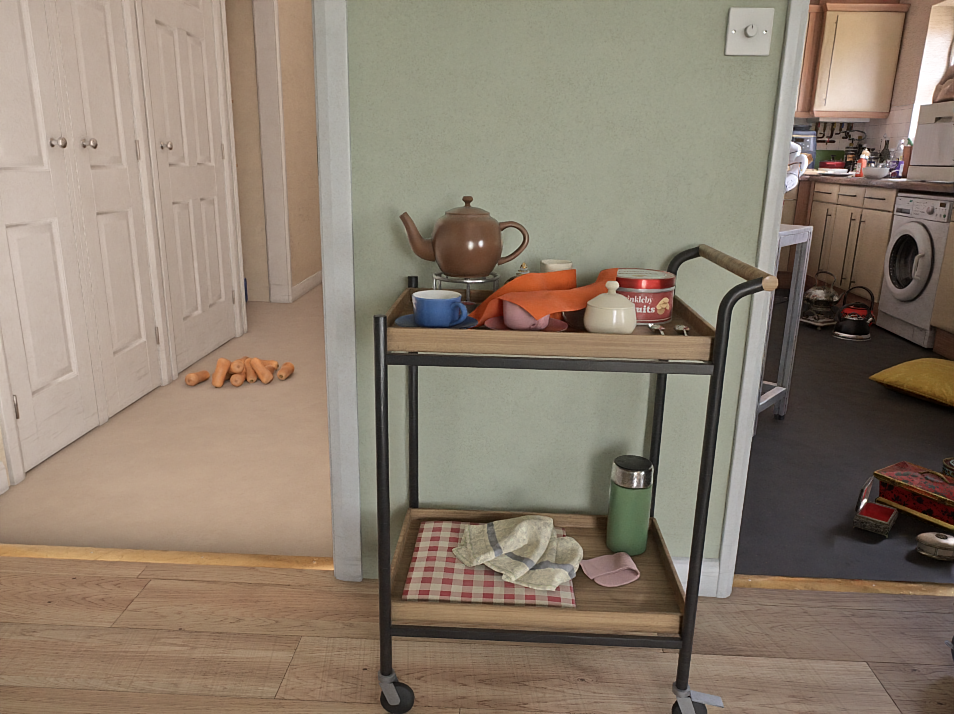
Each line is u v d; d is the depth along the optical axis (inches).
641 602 54.58
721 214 60.08
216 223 149.44
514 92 58.17
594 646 61.83
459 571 56.98
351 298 62.75
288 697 55.30
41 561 72.70
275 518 82.19
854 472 97.75
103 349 108.45
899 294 169.38
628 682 57.66
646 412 65.07
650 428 65.47
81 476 91.61
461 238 52.66
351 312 63.09
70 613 64.69
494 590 54.48
